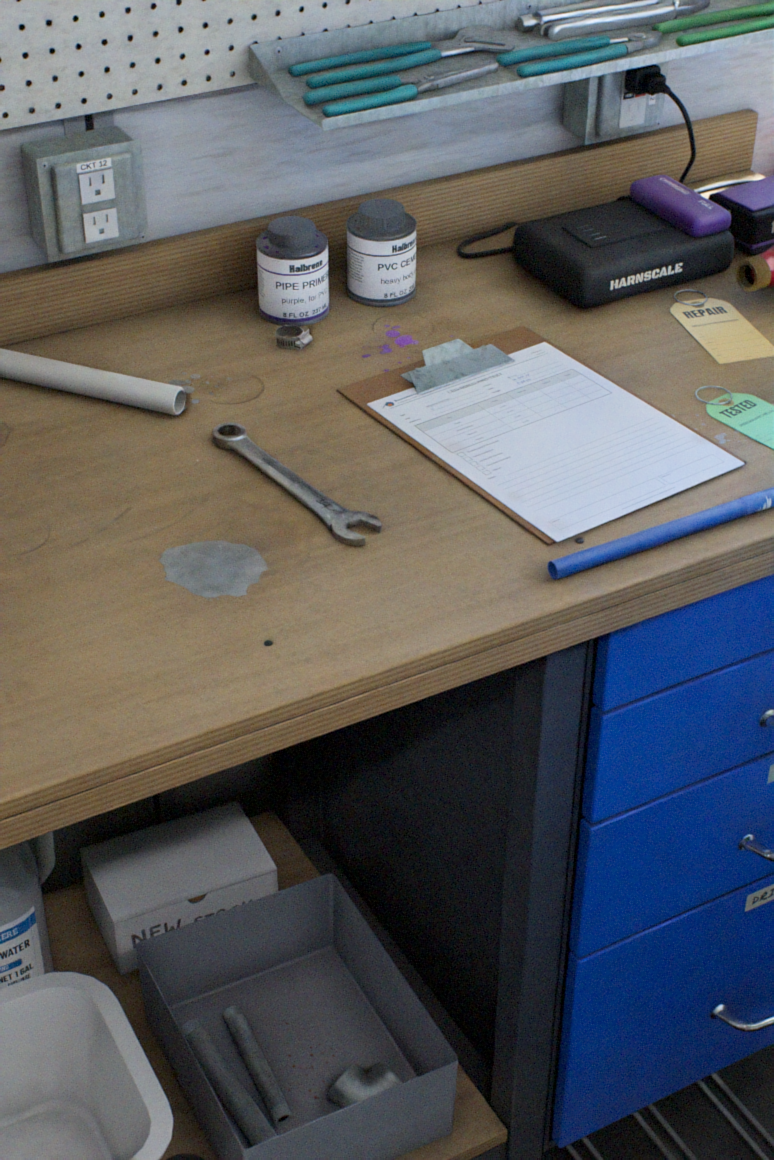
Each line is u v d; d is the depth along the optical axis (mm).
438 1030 1821
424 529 1481
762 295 1840
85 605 1390
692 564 1446
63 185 1635
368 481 1541
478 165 1934
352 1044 1953
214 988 2012
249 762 2243
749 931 1864
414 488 1533
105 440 1595
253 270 1836
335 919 2035
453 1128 1866
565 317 1797
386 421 1619
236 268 1824
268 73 1674
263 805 2298
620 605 1429
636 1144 2054
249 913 1974
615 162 2002
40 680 1314
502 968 1763
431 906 2008
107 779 1246
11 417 1627
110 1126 1820
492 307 1814
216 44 1676
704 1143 2056
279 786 2222
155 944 1929
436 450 1577
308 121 1799
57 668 1325
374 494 1524
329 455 1576
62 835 2148
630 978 1795
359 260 1791
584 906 1686
